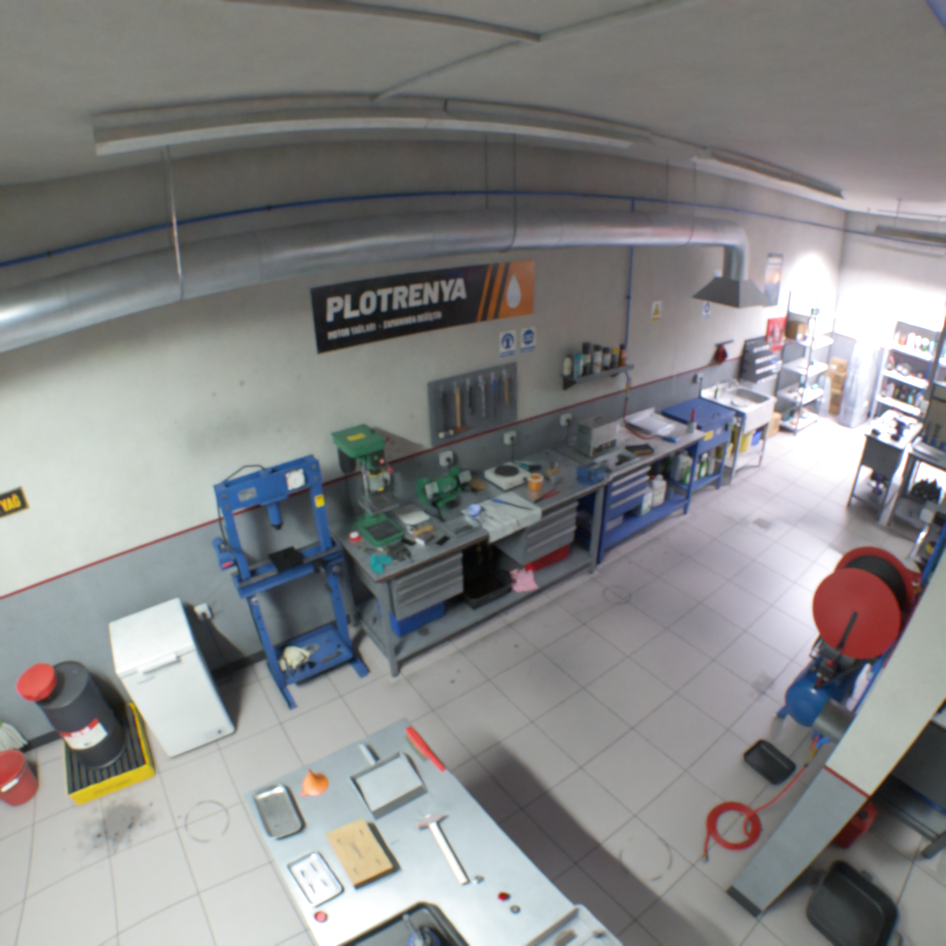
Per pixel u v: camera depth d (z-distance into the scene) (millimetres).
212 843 2462
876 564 1539
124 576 2924
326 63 1119
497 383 4058
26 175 1709
